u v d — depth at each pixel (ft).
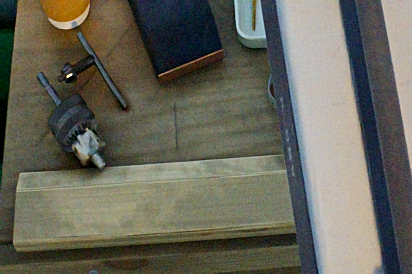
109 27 2.709
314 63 1.562
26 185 2.373
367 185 1.530
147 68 2.629
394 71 1.570
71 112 2.396
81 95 2.580
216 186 2.366
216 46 2.600
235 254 2.338
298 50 1.564
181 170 2.405
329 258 1.503
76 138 2.394
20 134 2.511
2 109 5.131
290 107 1.599
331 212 1.517
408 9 1.593
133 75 2.617
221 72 2.621
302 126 1.545
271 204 2.337
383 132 1.459
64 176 2.399
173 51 2.567
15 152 2.480
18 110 2.554
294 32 1.569
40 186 2.369
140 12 2.592
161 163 2.435
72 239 2.288
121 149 2.486
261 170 2.395
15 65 2.637
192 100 2.570
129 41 2.681
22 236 2.288
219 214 2.323
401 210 1.432
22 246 2.296
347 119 1.548
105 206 2.335
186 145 2.492
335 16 1.580
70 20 2.649
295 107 1.563
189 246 2.331
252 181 2.373
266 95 2.578
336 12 1.582
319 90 1.554
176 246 2.331
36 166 2.457
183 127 2.523
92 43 2.678
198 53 2.586
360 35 1.567
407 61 1.575
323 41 1.570
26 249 2.311
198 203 2.339
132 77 2.613
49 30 2.705
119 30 2.703
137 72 2.622
